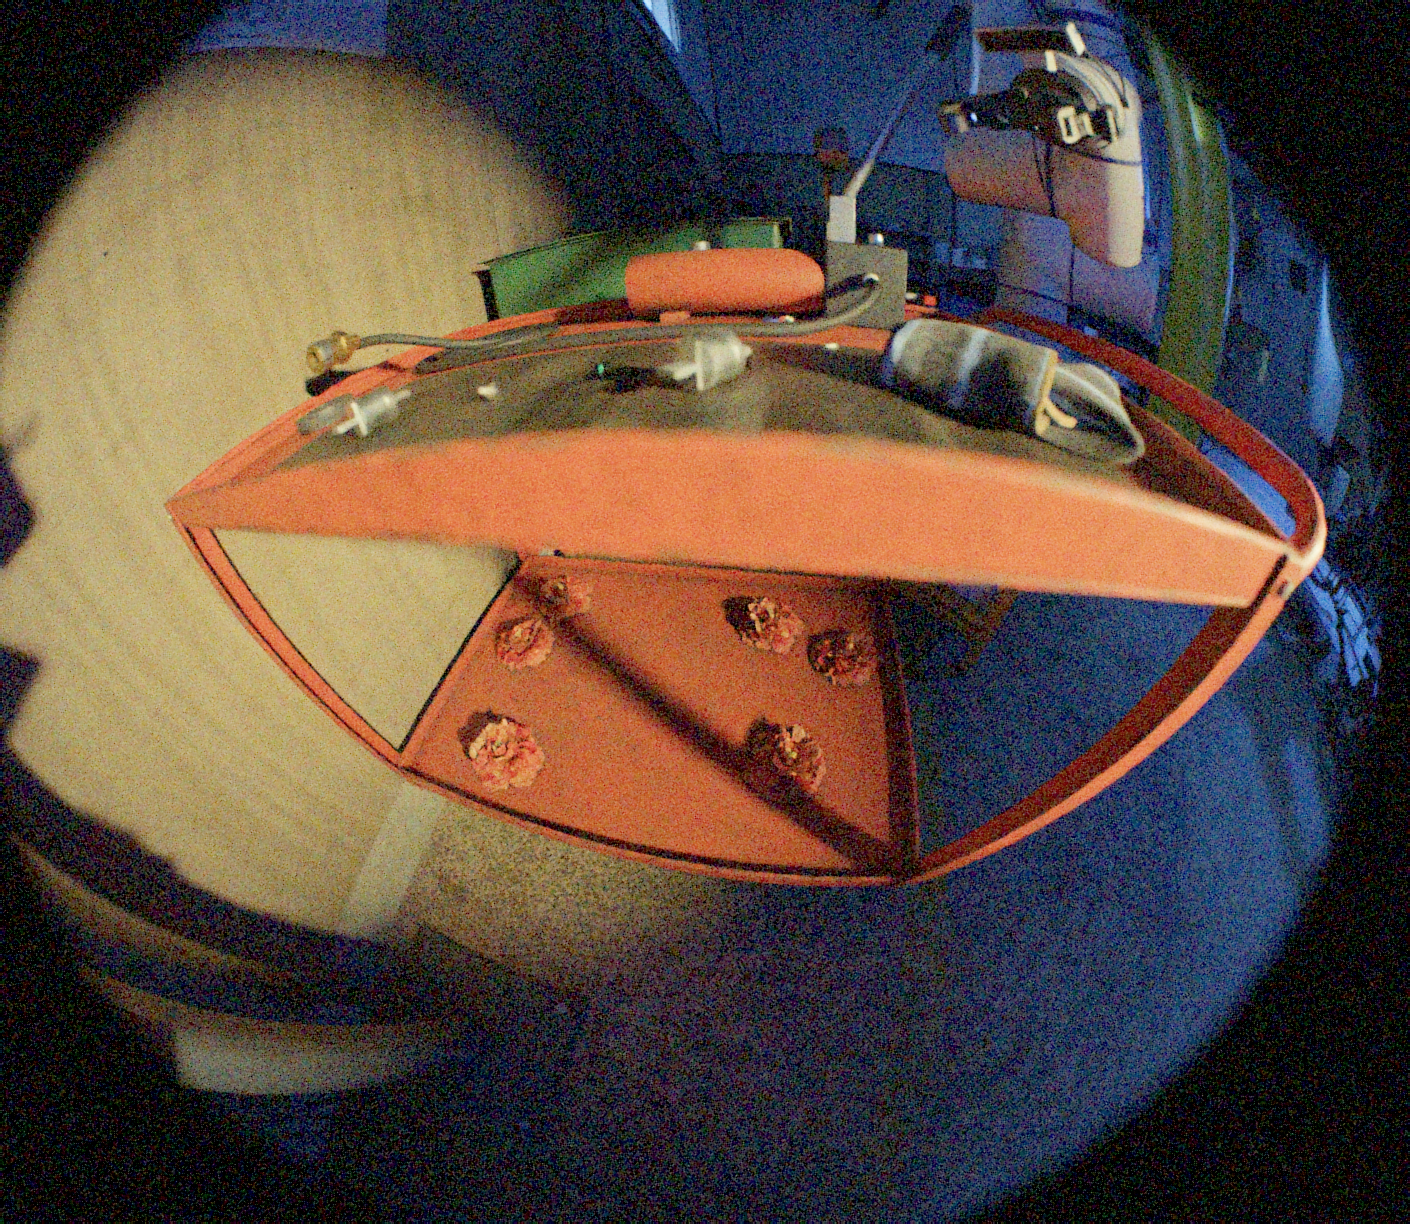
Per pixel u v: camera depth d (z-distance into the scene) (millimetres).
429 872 592
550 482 99
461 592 796
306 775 403
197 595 263
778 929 512
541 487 100
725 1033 370
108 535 136
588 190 1011
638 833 512
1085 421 137
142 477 175
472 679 740
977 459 74
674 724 649
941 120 125
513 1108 218
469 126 464
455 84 360
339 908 384
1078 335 244
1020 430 152
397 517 120
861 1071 264
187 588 249
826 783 541
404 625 639
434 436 199
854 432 152
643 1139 195
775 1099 251
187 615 248
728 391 199
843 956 451
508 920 536
